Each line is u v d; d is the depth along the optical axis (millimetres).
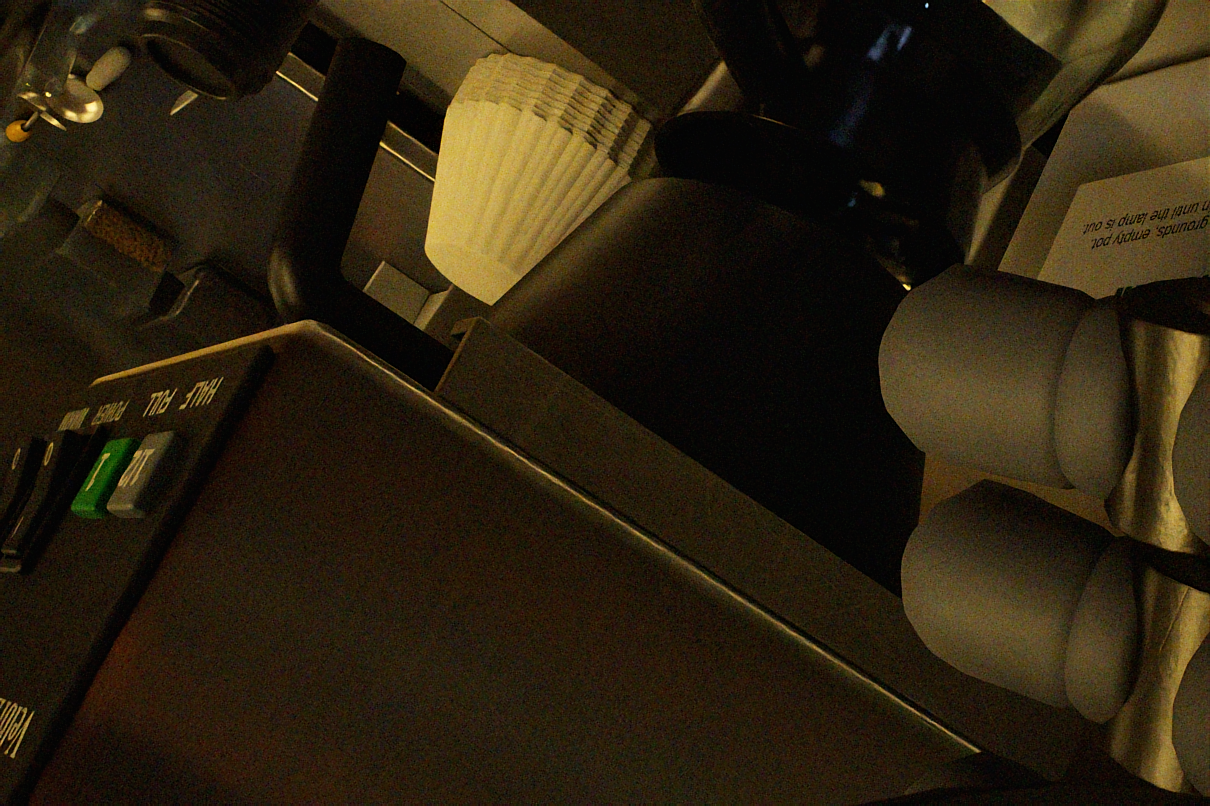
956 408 112
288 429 488
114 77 1591
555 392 527
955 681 577
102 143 1823
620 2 1056
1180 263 753
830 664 552
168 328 2155
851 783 552
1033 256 844
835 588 561
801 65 641
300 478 488
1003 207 974
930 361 113
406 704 498
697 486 544
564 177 1227
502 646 509
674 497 541
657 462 539
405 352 613
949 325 112
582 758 517
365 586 494
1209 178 767
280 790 483
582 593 520
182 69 1241
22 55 1314
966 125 661
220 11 1184
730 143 727
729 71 638
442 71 1324
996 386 110
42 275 2099
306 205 604
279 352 494
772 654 543
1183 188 778
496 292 1279
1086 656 118
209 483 483
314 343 492
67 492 583
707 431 580
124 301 2135
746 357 596
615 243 629
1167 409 104
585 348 596
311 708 487
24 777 463
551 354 598
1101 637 117
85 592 506
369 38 1331
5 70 1301
